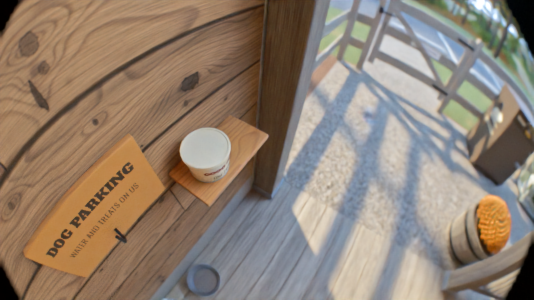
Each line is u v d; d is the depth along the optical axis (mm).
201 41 405
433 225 1280
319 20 525
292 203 1371
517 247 428
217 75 517
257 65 669
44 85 172
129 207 421
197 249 1048
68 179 265
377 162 1627
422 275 1046
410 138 1843
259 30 567
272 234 1235
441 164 1667
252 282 1051
